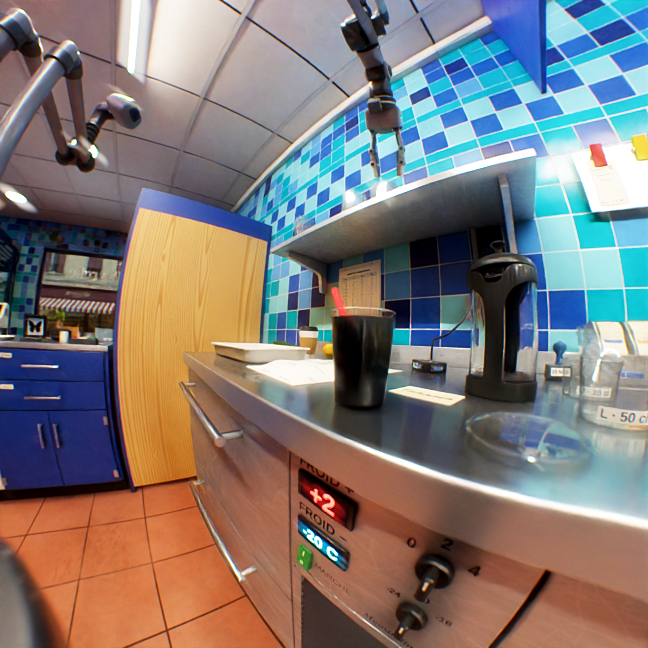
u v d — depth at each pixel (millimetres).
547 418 136
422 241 678
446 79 507
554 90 246
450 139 558
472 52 387
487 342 231
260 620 353
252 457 288
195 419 613
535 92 291
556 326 380
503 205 355
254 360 511
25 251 1365
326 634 151
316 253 897
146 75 551
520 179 295
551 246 378
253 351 504
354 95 857
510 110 372
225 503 414
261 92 858
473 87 439
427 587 73
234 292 1310
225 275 1262
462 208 461
